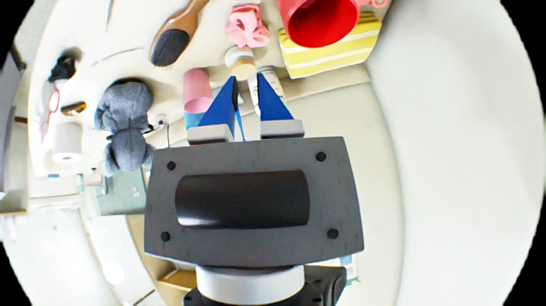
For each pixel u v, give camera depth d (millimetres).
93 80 168
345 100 432
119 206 609
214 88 409
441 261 166
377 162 407
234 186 74
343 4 138
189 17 156
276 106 120
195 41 225
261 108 119
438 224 207
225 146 98
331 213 79
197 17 167
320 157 91
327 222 77
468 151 122
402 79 263
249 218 70
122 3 82
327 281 84
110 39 122
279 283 58
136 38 155
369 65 379
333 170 90
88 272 614
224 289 54
